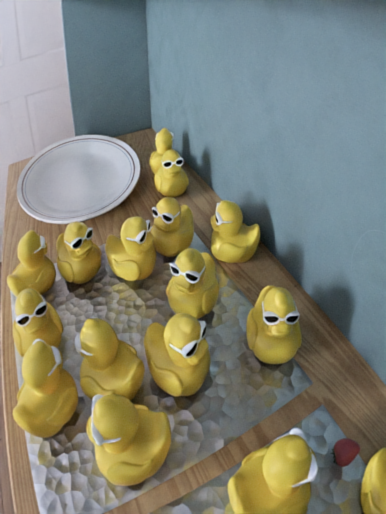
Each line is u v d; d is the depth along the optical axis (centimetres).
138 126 95.9
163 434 29.8
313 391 37.3
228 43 51.7
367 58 29.3
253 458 29.1
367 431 32.9
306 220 45.2
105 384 34.7
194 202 67.0
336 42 32.4
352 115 33.4
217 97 59.4
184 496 29.6
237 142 57.0
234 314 46.2
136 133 95.4
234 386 38.3
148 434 30.3
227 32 51.1
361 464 30.4
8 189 74.9
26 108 170.9
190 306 43.4
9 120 169.9
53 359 32.7
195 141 72.4
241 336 43.5
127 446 29.0
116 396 29.0
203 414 35.9
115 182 72.1
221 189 66.5
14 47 152.2
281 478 24.2
